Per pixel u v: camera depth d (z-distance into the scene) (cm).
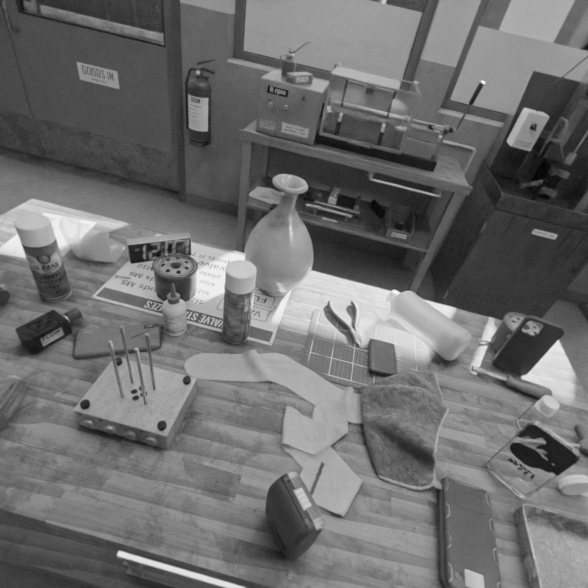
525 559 57.9
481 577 53.5
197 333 82.3
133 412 61.0
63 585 111.4
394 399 72.8
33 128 296.6
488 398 82.8
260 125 201.3
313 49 227.9
